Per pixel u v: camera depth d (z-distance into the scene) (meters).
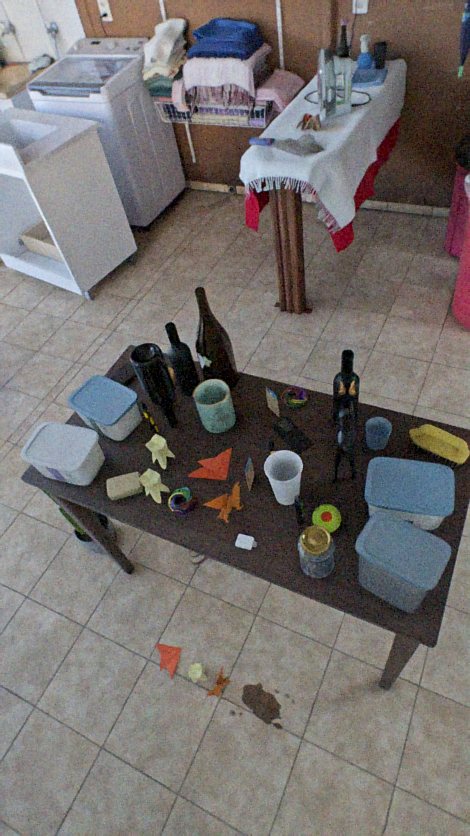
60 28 3.393
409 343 2.622
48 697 1.769
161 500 1.306
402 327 2.701
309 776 1.538
